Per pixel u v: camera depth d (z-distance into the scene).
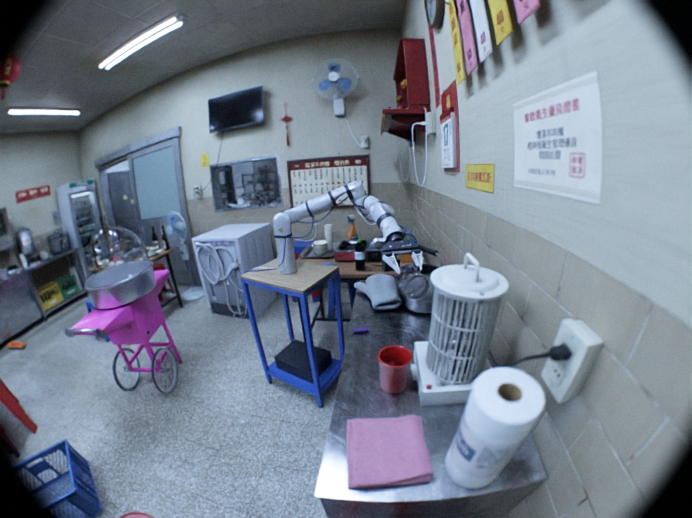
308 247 2.166
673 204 0.130
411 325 0.849
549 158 0.382
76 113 2.087
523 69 0.394
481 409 0.273
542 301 0.434
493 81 0.549
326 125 2.502
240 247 2.225
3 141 1.354
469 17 0.510
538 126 0.398
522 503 0.317
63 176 2.664
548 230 0.414
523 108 0.438
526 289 0.502
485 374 0.328
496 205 0.657
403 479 0.337
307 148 2.605
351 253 1.777
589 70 0.214
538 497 0.278
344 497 0.328
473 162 0.808
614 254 0.239
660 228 0.153
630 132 0.177
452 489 0.316
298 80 2.363
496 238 0.669
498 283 0.469
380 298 0.954
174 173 2.827
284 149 2.634
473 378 0.514
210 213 2.985
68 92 1.576
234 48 2.185
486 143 0.678
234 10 1.480
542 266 0.439
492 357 0.642
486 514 0.345
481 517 0.354
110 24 0.993
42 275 2.339
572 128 0.297
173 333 2.194
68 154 2.685
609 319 0.242
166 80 2.446
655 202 0.158
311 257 1.921
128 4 0.890
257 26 1.833
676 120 0.101
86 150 2.897
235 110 2.443
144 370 1.423
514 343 0.539
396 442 0.415
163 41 1.597
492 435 0.258
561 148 0.339
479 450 0.276
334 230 2.867
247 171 4.733
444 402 0.513
